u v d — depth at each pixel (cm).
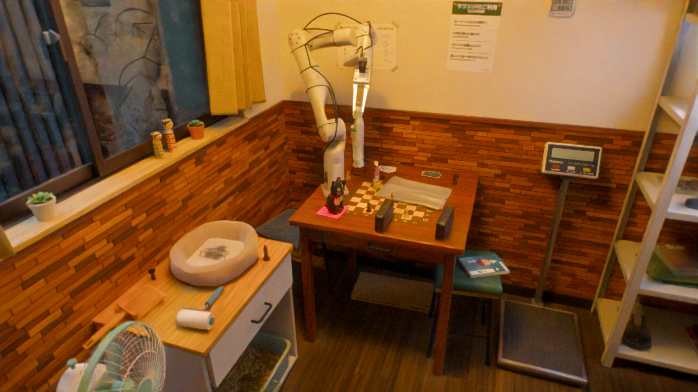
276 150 246.0
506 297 248.5
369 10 210.4
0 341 115.3
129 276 155.4
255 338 203.5
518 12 190.5
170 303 147.6
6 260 113.0
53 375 131.5
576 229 222.5
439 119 221.4
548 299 244.2
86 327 140.7
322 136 193.4
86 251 136.6
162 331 136.2
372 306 242.9
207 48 177.3
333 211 188.0
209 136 186.9
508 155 217.8
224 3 171.0
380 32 212.9
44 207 122.4
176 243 163.3
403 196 202.1
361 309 240.8
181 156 169.6
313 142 250.5
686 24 172.1
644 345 197.9
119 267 149.9
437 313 200.5
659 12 174.7
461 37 202.0
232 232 176.0
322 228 182.6
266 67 224.5
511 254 240.3
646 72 184.7
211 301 144.7
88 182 145.6
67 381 109.4
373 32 182.1
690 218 165.4
